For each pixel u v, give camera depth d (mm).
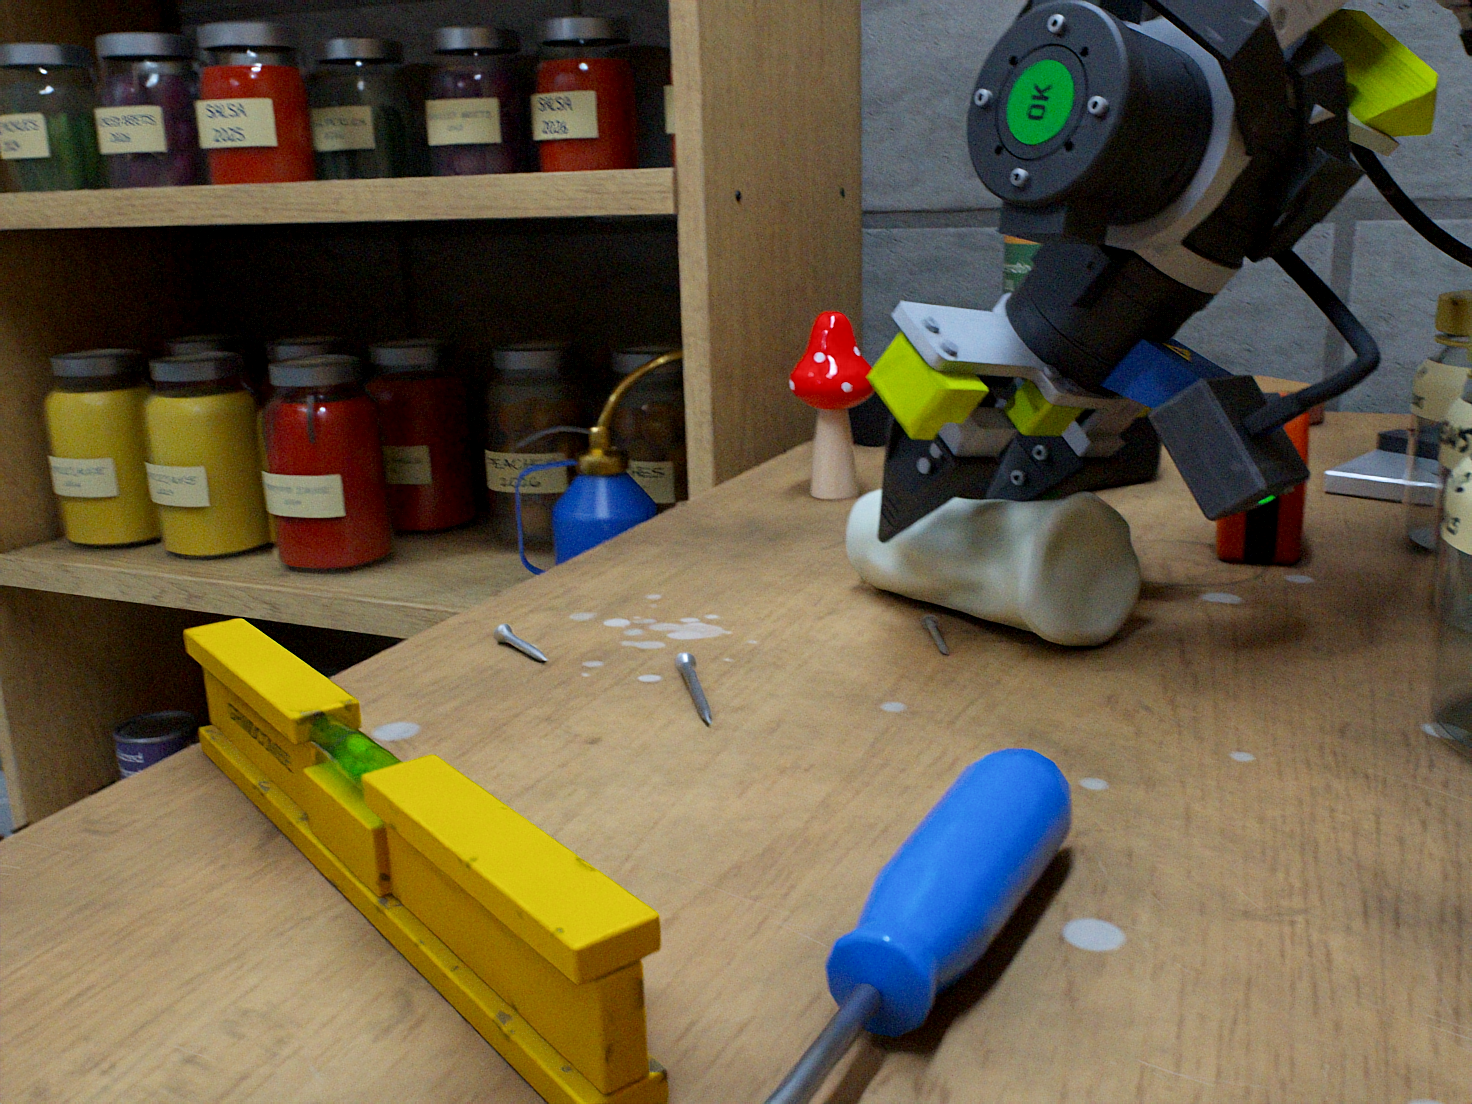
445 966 278
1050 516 453
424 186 873
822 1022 269
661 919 309
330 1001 281
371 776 295
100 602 1287
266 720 349
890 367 437
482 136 1070
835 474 716
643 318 1170
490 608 548
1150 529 640
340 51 1105
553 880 248
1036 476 525
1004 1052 258
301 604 1013
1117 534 473
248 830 359
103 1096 253
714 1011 274
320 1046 266
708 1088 251
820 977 285
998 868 284
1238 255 433
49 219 1019
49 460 1222
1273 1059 254
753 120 855
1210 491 431
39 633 1228
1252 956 288
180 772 398
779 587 565
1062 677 453
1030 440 527
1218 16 365
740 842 345
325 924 312
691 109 788
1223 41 364
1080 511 460
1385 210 916
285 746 353
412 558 1126
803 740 407
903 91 1027
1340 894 311
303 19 1236
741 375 870
